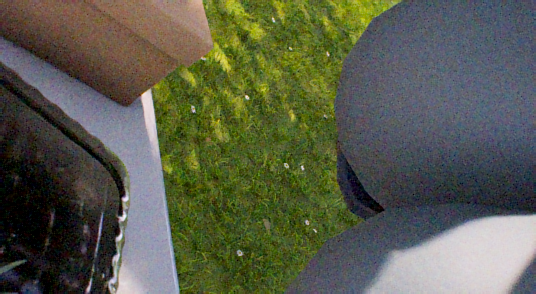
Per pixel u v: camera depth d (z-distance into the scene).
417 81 0.067
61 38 0.728
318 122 3.473
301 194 2.912
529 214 0.053
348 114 0.073
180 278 2.021
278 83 3.334
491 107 0.065
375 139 0.070
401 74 0.068
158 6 0.722
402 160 0.069
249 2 3.592
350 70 0.074
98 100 0.784
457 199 0.069
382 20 0.073
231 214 2.412
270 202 2.671
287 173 2.912
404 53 0.069
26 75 0.710
